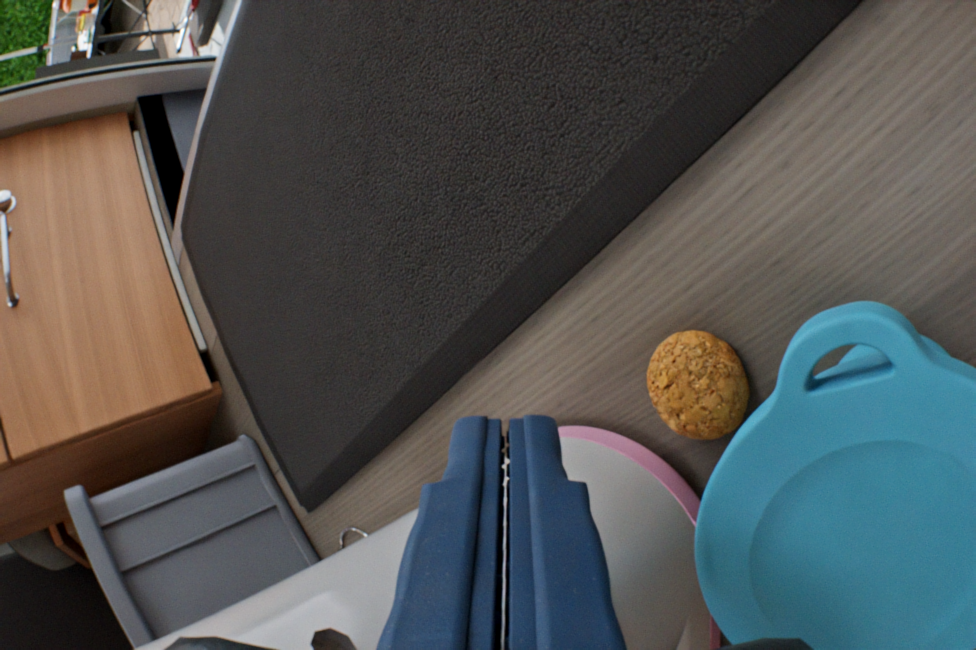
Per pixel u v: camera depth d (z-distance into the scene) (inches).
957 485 2.48
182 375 20.69
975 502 2.35
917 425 2.69
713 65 5.66
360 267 11.73
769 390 6.49
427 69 8.92
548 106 7.51
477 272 9.42
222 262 17.75
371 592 5.10
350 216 11.52
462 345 10.10
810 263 5.71
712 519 4.08
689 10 5.60
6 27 133.05
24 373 16.26
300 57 11.52
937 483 2.62
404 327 11.21
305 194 12.65
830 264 5.51
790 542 3.61
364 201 11.05
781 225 5.86
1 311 16.47
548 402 9.33
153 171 23.59
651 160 6.62
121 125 24.08
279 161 13.24
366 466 14.44
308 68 11.39
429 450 12.15
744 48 5.29
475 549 3.09
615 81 6.65
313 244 12.97
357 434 13.88
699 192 6.54
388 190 10.42
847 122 4.84
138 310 20.72
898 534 2.88
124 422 18.55
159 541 16.20
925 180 4.30
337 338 13.24
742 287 6.46
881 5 3.92
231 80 14.44
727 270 6.55
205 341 22.26
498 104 8.10
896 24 3.88
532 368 9.39
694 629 6.56
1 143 18.90
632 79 6.48
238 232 16.05
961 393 2.40
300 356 14.93
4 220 16.60
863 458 3.06
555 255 8.17
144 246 22.17
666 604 6.00
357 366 12.96
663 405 7.09
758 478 3.71
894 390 2.80
